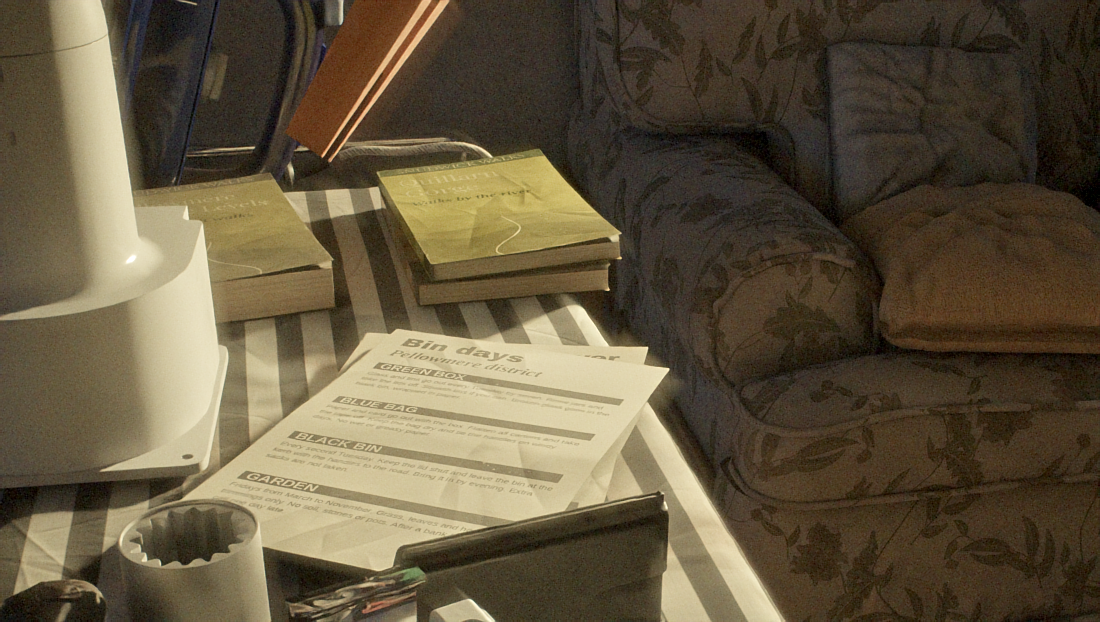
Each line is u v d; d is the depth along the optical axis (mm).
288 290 771
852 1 1730
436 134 1150
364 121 2094
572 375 688
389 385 676
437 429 633
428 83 2093
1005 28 1780
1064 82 1835
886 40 1744
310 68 1024
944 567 1515
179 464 609
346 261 855
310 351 737
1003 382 1442
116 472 604
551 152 2185
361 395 666
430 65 2082
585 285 815
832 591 1490
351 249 873
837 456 1392
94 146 582
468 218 850
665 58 1723
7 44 543
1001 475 1456
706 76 1739
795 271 1465
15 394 582
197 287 645
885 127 1685
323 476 594
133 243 618
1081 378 1463
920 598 1525
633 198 1742
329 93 416
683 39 1714
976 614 1559
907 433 1401
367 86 417
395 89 2085
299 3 999
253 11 1990
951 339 1430
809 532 1453
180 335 621
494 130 2148
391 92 2085
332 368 720
